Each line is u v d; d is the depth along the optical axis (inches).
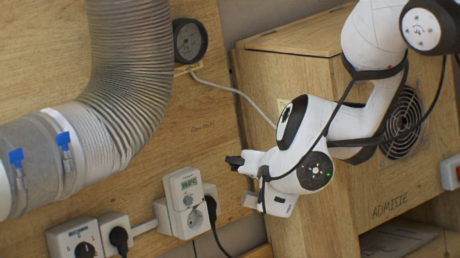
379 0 79.62
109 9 85.18
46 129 82.50
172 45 87.95
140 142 86.86
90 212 93.89
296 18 106.08
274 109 99.92
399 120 100.10
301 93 96.79
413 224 109.88
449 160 102.67
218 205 99.50
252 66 100.41
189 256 101.47
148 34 85.85
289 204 91.67
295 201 91.73
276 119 100.11
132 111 85.77
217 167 101.37
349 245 97.90
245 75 101.46
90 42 92.21
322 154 86.33
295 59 96.12
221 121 101.10
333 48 93.64
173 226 96.13
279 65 97.80
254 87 101.03
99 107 85.26
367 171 97.40
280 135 88.59
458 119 109.59
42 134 82.17
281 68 97.72
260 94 100.71
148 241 97.70
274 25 104.58
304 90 96.41
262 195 90.31
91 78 87.80
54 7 89.92
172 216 95.81
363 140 88.10
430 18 74.81
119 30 85.47
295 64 96.30
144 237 97.41
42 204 83.38
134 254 96.97
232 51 101.19
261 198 90.50
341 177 96.18
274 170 89.54
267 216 104.94
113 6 85.07
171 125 97.88
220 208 102.05
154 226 97.32
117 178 95.13
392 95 85.50
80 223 91.57
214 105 100.44
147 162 96.78
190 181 95.10
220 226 102.27
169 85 87.97
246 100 102.35
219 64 100.30
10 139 81.10
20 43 88.47
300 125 87.48
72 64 91.42
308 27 101.97
